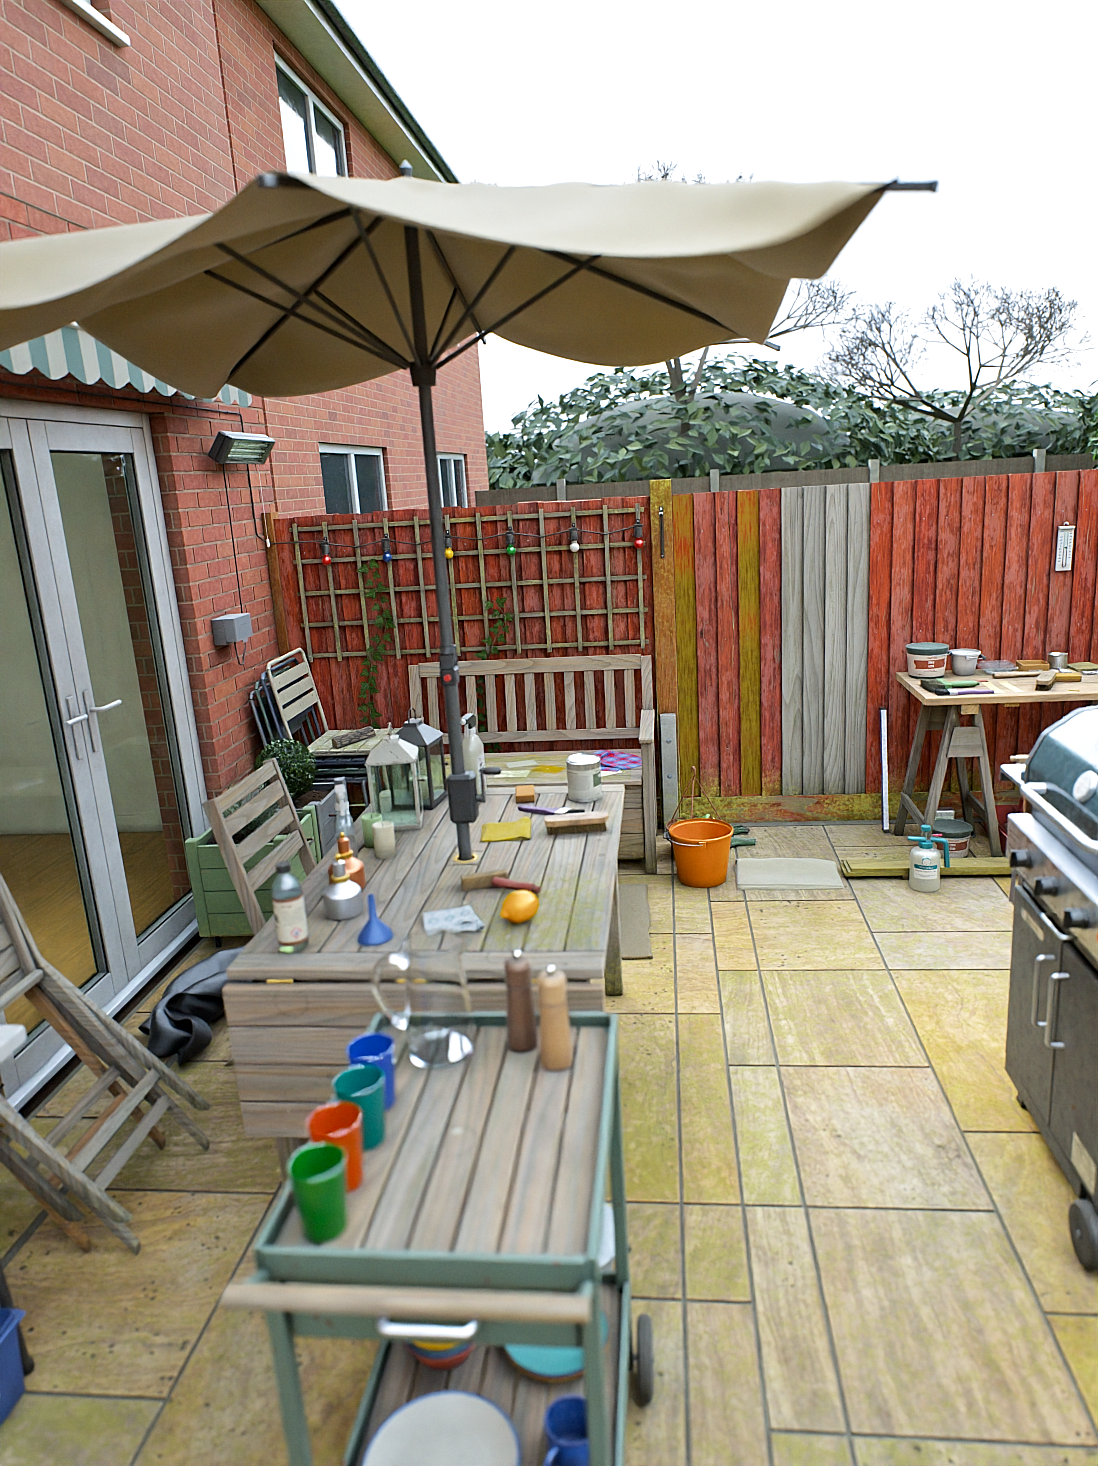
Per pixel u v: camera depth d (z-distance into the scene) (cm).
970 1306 212.7
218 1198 259.8
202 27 442.0
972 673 452.0
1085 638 465.1
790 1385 197.1
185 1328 219.7
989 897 406.2
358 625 501.3
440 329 270.0
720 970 361.7
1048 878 228.7
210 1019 343.7
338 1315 132.2
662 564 474.5
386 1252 126.9
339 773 469.8
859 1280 221.2
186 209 421.4
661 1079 298.7
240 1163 272.9
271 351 321.5
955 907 399.2
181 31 422.0
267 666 458.1
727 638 482.6
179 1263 238.5
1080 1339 203.2
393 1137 153.1
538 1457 160.6
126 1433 195.7
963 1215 238.1
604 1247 204.7
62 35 336.2
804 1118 276.9
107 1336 218.8
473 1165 146.3
